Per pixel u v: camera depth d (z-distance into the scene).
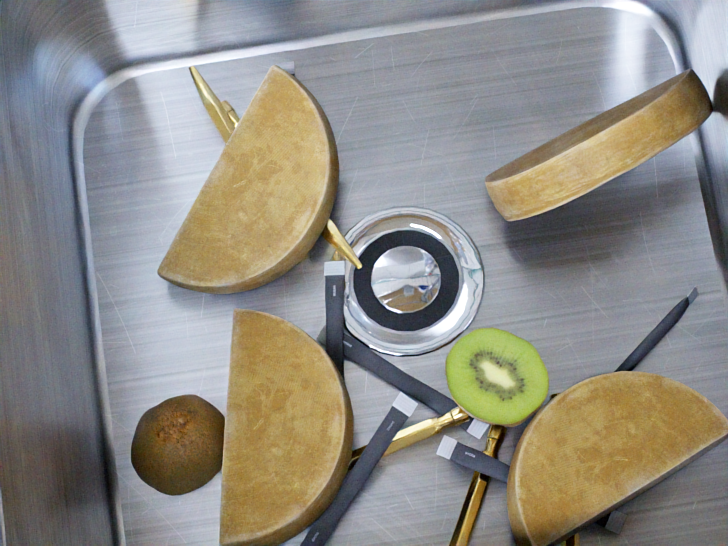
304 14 1.279
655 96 1.197
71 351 1.185
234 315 1.227
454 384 1.199
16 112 1.136
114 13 1.243
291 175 1.230
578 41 1.299
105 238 1.275
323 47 1.306
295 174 1.230
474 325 1.248
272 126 1.237
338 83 1.298
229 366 1.216
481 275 1.255
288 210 1.228
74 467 1.137
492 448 1.216
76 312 1.220
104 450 1.231
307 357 1.211
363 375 1.242
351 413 1.207
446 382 1.238
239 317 1.226
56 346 1.144
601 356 1.239
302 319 1.254
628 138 1.179
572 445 1.178
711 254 1.254
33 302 1.101
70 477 1.121
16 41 1.165
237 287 1.235
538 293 1.252
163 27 1.268
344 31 1.304
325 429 1.194
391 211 1.270
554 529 1.161
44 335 1.116
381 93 1.295
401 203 1.273
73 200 1.271
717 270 1.251
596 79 1.291
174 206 1.279
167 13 1.253
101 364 1.250
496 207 1.246
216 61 1.306
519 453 1.175
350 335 1.249
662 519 1.208
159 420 1.207
